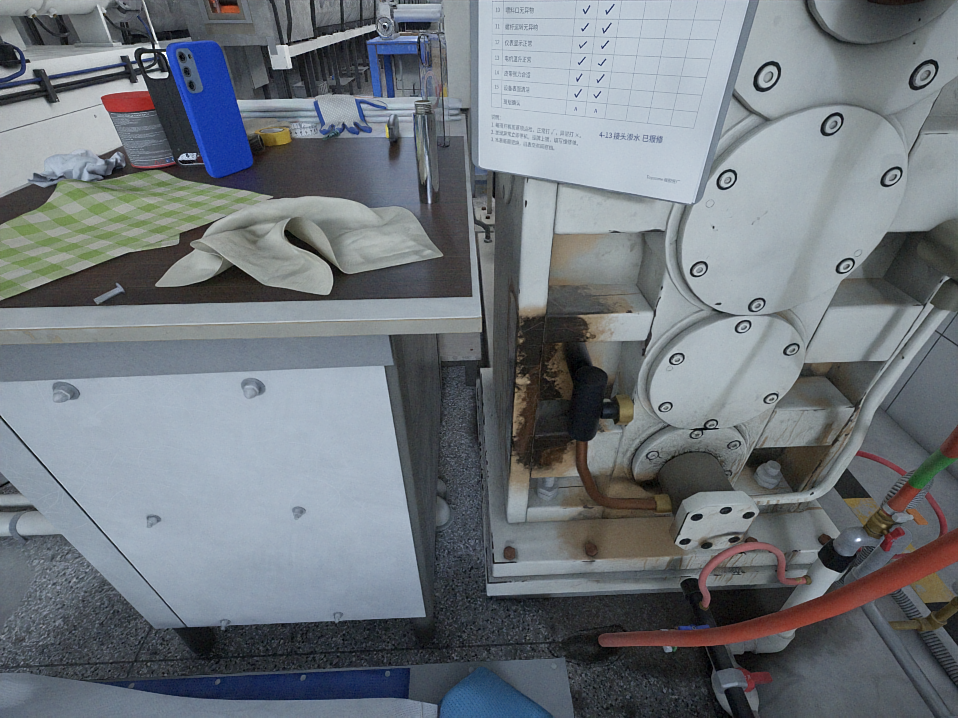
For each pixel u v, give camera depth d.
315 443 0.500
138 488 0.533
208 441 0.491
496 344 0.970
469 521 1.046
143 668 0.817
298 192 0.623
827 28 0.382
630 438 0.710
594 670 0.811
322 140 0.862
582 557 0.786
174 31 4.671
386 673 0.720
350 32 4.971
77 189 0.561
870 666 0.814
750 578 0.822
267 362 0.426
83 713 0.603
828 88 0.418
